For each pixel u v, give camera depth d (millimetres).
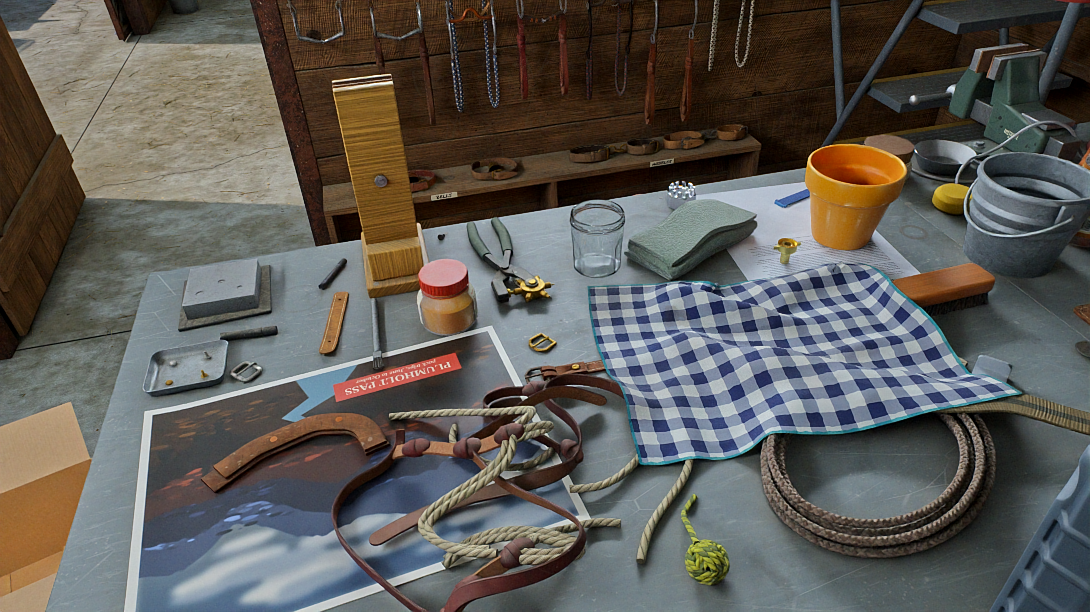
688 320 1038
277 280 1159
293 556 757
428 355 1000
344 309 1087
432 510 752
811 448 847
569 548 672
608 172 2481
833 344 986
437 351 1006
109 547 775
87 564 760
